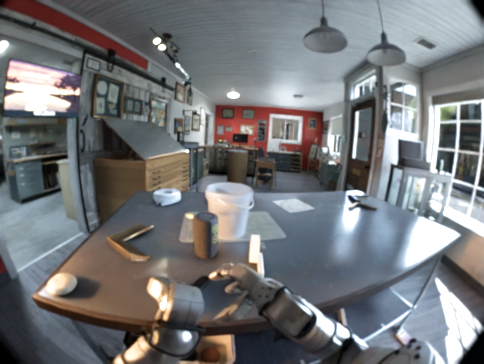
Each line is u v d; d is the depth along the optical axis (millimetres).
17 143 2323
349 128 3251
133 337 612
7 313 482
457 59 1065
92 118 1878
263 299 248
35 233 1558
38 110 1034
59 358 456
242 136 6058
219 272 393
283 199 1262
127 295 373
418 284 1165
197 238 560
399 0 847
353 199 1249
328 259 585
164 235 705
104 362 389
